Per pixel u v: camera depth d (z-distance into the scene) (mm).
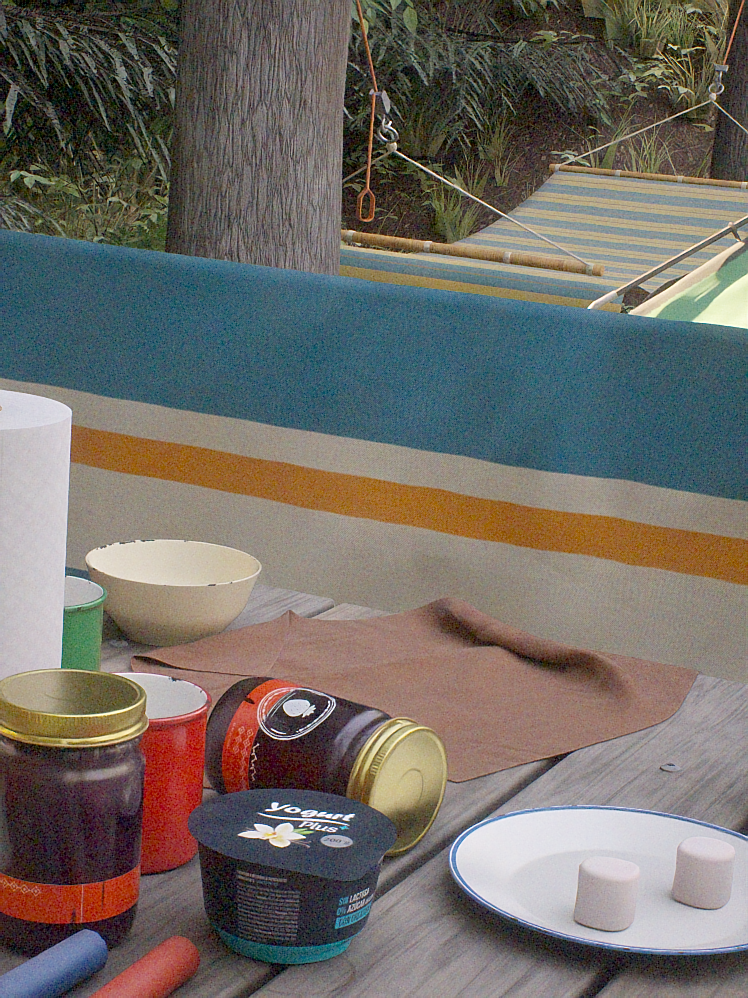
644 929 1136
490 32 9441
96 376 2079
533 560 1907
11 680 1072
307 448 1992
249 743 1227
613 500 1877
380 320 1945
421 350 1938
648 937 1126
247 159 4419
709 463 1825
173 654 1534
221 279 2006
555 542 1896
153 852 1162
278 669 1535
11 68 6582
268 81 4385
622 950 1079
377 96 5026
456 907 1153
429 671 1542
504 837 1227
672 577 1856
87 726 1029
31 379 2113
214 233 4458
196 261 2015
